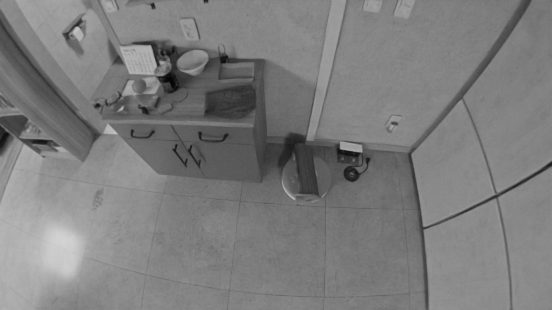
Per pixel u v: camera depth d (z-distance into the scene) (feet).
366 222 5.030
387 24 2.870
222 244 4.792
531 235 1.942
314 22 3.010
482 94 3.082
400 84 3.866
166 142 3.691
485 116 3.038
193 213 5.088
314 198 4.708
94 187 5.307
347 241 4.838
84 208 5.018
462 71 3.319
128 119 3.094
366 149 5.915
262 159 4.838
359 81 3.941
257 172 4.509
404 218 5.053
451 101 4.021
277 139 5.816
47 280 3.999
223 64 3.499
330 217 5.092
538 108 1.943
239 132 3.300
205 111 3.037
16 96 3.139
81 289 4.054
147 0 2.388
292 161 5.396
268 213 5.130
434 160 4.585
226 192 5.346
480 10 2.271
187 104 3.205
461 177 3.640
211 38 3.336
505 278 2.225
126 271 4.388
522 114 2.243
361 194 5.343
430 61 3.296
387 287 4.344
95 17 6.154
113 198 5.189
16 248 4.232
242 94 3.189
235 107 3.108
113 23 2.944
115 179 5.435
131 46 3.125
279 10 2.882
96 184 5.349
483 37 2.629
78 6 5.213
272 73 3.959
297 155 4.882
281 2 2.770
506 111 2.559
